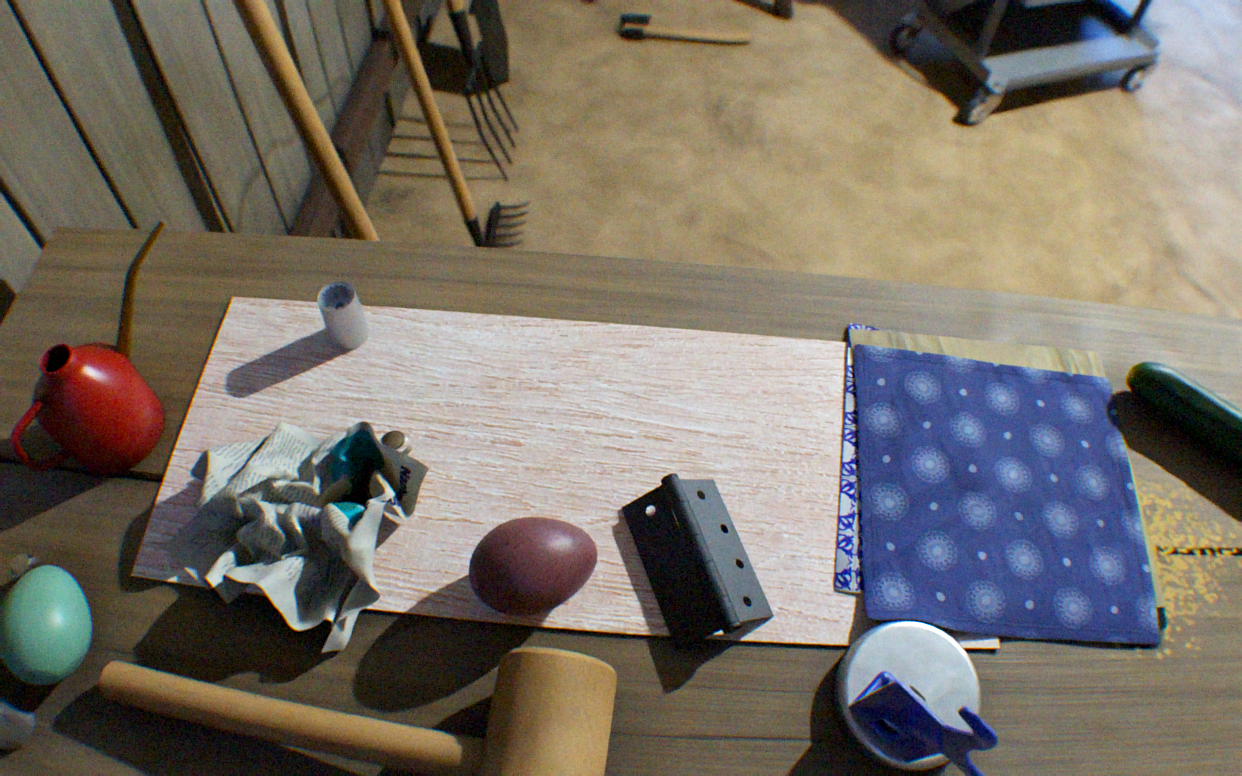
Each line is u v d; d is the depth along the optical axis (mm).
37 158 712
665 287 651
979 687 470
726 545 521
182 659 473
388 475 536
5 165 668
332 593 488
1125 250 1894
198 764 439
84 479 536
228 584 466
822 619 506
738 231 1853
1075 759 459
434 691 474
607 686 432
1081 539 537
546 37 2242
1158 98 2279
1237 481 572
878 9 2419
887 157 2024
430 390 588
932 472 562
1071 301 665
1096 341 642
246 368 591
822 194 1935
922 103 2161
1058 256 1867
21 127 683
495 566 460
